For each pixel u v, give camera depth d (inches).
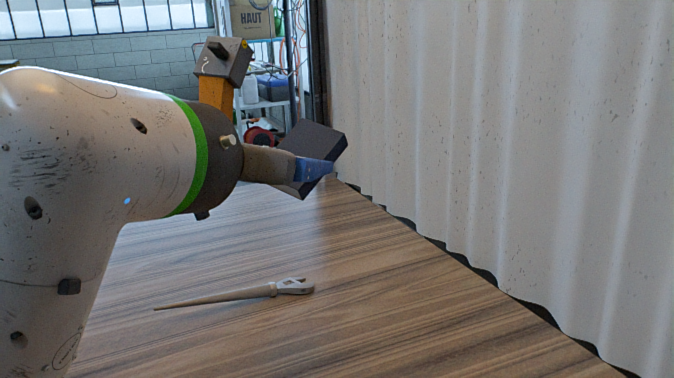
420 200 44.34
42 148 11.43
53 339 13.42
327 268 40.23
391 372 28.80
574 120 28.68
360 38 49.39
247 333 32.75
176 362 30.38
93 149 12.06
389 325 32.92
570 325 30.90
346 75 54.26
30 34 276.37
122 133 12.81
